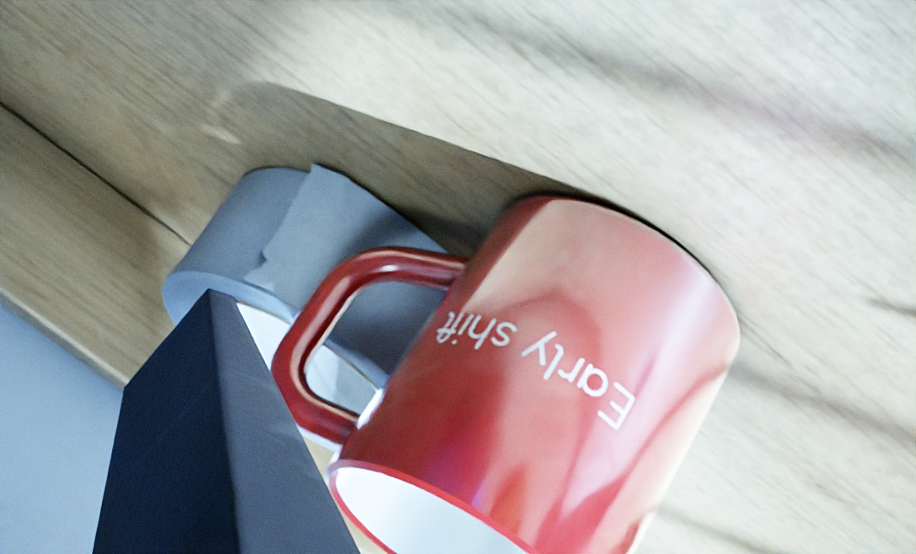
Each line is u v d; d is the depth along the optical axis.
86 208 0.610
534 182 0.445
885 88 0.335
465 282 0.435
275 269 0.486
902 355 0.416
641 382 0.413
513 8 0.383
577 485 0.398
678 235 0.427
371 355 0.489
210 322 0.083
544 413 0.400
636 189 0.420
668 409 0.419
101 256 0.607
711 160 0.391
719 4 0.341
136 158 0.582
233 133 0.521
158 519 0.080
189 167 0.563
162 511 0.080
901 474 0.470
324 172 0.501
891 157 0.352
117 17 0.497
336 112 0.472
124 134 0.570
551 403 0.402
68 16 0.515
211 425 0.078
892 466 0.469
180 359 0.084
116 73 0.531
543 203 0.438
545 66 0.396
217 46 0.478
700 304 0.427
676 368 0.420
